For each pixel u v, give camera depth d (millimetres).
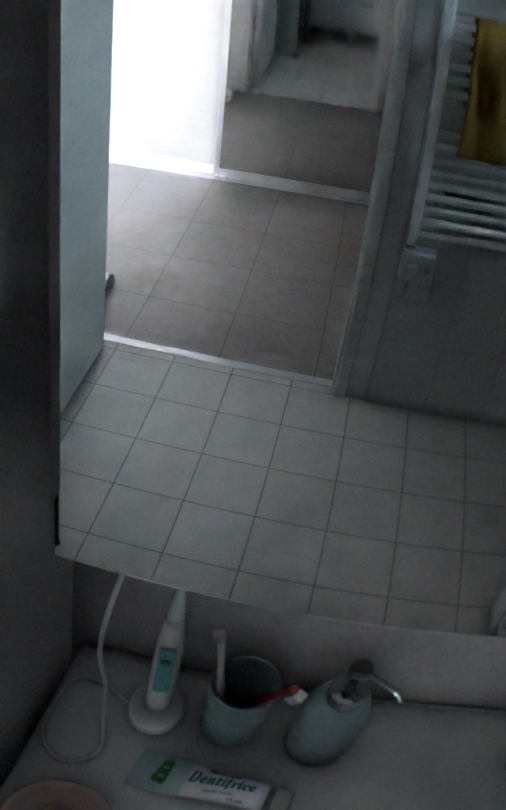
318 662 697
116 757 658
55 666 771
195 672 755
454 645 627
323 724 589
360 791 585
